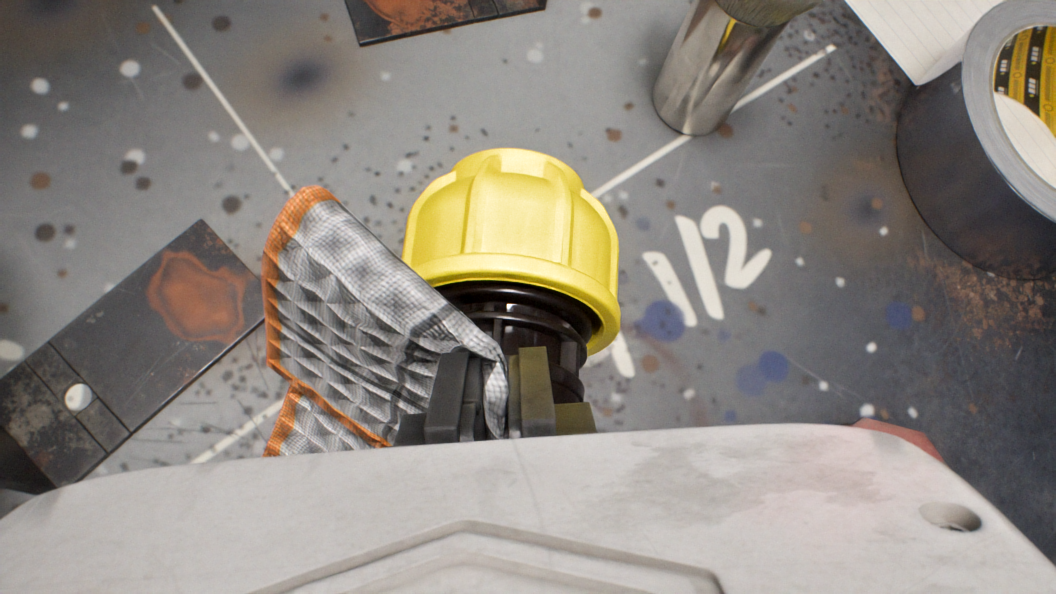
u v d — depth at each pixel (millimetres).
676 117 298
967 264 325
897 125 330
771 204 309
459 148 286
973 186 292
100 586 61
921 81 322
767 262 304
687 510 71
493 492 74
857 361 305
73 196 253
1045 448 317
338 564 64
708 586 62
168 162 262
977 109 282
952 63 293
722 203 305
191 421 249
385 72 285
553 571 62
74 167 255
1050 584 62
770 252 305
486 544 66
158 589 61
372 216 274
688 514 71
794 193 312
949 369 313
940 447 306
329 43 282
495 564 64
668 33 314
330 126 277
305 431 221
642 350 287
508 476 78
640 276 292
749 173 310
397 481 77
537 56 299
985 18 292
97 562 65
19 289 244
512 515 70
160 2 272
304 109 276
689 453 82
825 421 297
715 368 292
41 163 253
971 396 313
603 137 299
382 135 280
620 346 285
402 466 80
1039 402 320
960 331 318
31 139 253
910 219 322
